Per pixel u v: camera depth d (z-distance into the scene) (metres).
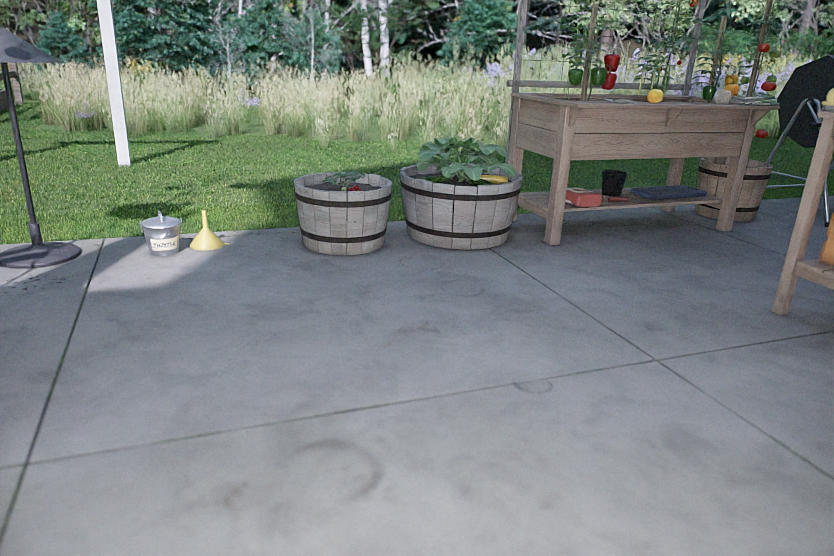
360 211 2.935
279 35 11.837
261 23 11.614
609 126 3.207
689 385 1.961
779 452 1.643
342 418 1.710
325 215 2.927
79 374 1.873
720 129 3.472
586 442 1.650
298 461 1.526
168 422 1.658
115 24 10.183
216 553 1.243
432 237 3.193
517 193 3.208
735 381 1.998
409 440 1.627
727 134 3.503
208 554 1.240
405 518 1.357
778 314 2.546
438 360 2.050
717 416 1.797
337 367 1.978
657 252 3.289
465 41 13.304
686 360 2.123
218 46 10.970
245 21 11.744
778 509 1.433
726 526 1.374
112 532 1.284
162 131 6.906
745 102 3.355
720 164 4.222
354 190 3.060
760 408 1.849
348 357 2.044
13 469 1.456
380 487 1.449
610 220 3.887
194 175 4.622
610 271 2.968
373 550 1.267
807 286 2.881
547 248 3.276
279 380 1.887
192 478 1.452
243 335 2.165
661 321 2.429
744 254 3.319
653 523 1.374
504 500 1.424
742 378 2.019
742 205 3.926
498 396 1.852
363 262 2.944
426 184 3.077
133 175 4.603
